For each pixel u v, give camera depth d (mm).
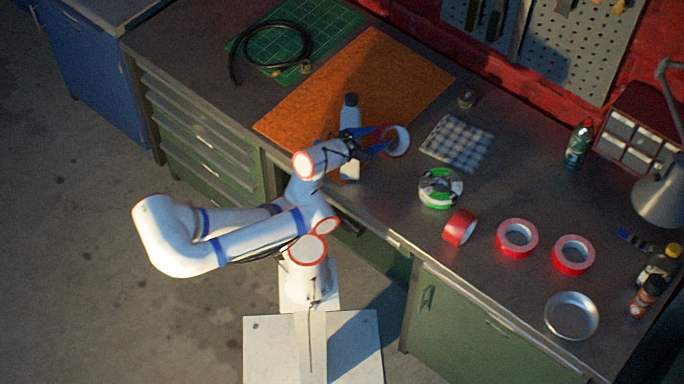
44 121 3722
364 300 3197
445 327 2586
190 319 3136
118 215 3418
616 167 2472
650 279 2028
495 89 2656
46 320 3123
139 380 2985
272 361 3025
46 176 3535
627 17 2110
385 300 3198
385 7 2829
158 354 3048
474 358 2592
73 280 3230
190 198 3475
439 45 2762
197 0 2895
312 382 2923
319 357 2732
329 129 2540
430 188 2366
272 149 2506
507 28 2444
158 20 2832
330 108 2591
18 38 4047
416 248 2294
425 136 2533
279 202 2303
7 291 3195
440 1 2609
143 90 3147
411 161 2474
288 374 2995
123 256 3300
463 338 2549
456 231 2221
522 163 2476
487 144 2509
